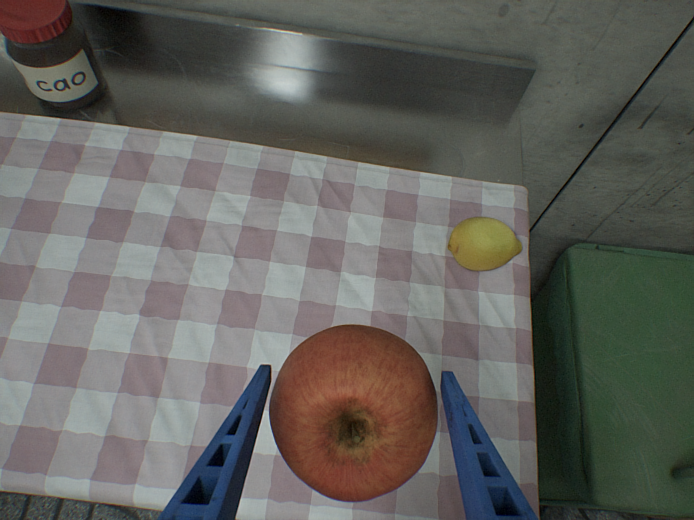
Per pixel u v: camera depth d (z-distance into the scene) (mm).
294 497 431
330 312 503
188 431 447
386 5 560
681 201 807
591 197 822
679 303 789
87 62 544
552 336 862
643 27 551
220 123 586
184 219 531
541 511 1197
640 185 783
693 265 819
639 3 528
